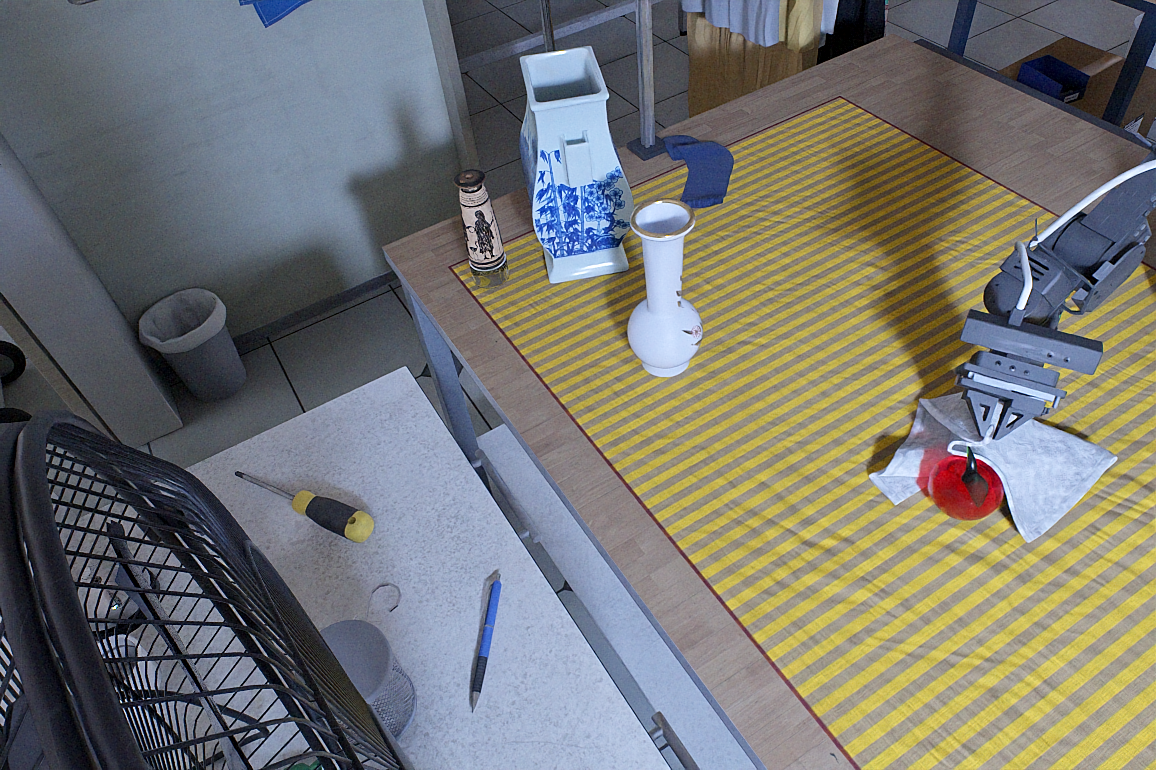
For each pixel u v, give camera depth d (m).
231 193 2.178
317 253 2.420
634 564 0.971
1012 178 1.398
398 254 1.413
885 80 1.649
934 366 1.133
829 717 0.833
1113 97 2.034
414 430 1.001
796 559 0.955
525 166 1.266
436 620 0.829
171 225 2.147
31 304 1.871
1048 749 0.795
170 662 0.824
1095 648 0.855
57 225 1.941
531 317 1.274
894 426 1.070
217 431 2.260
